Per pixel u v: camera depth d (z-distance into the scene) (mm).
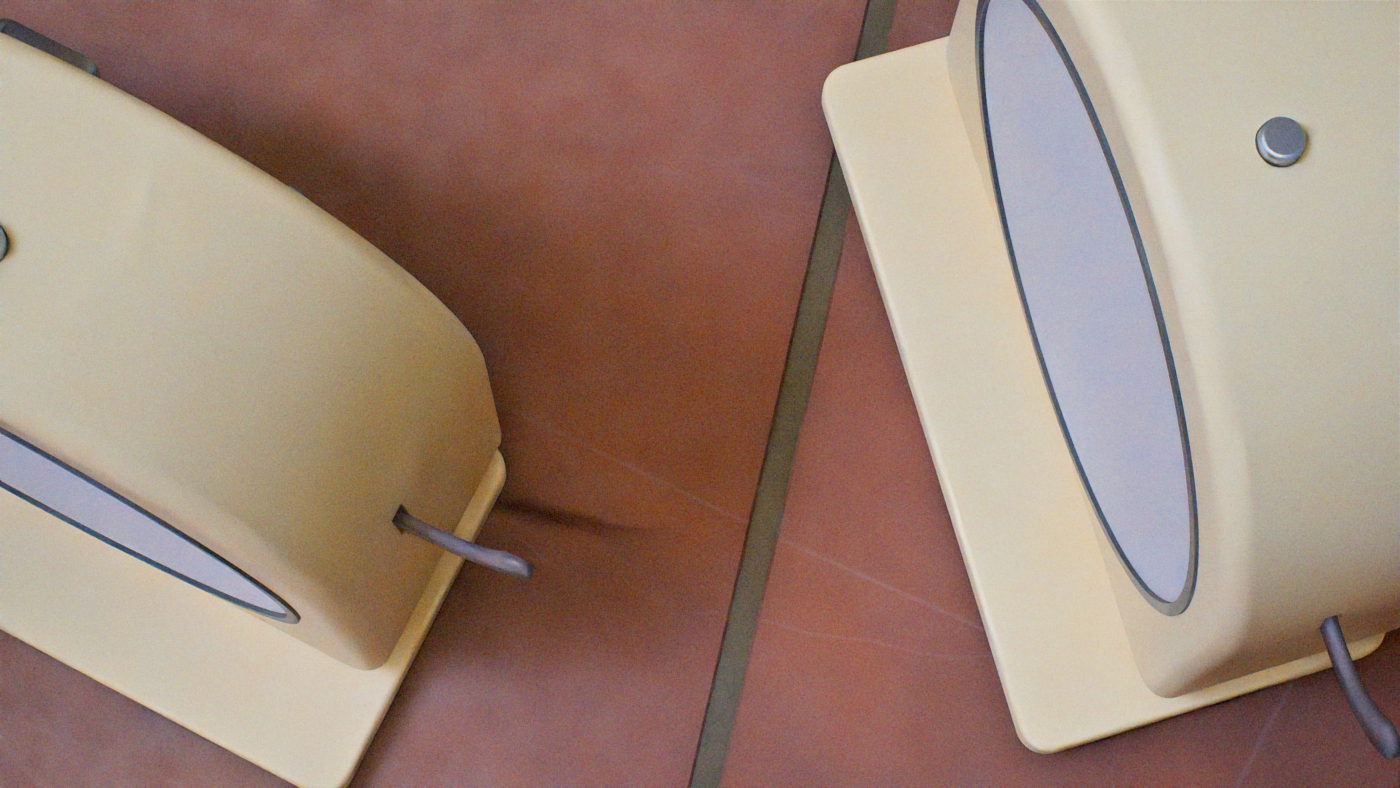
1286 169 397
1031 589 499
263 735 492
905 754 500
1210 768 501
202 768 498
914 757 500
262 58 521
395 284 414
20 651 501
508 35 523
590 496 508
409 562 462
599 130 520
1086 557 501
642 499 508
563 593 504
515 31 523
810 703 501
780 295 515
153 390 395
